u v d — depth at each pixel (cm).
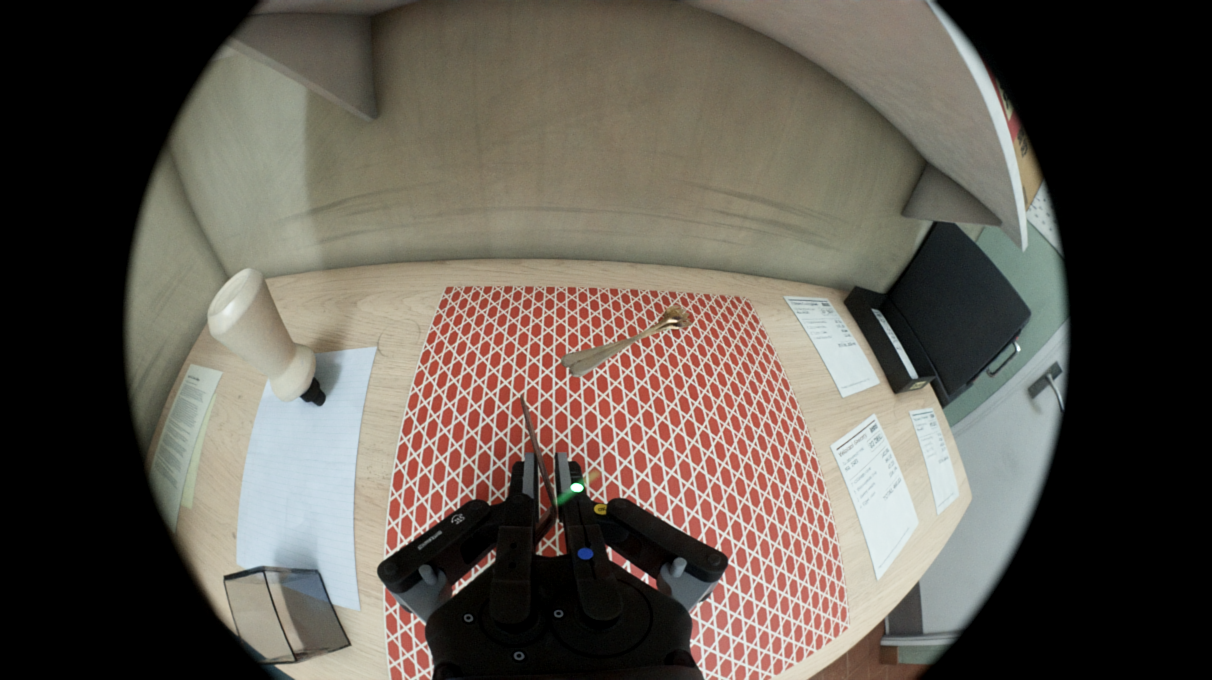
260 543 10.0
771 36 17.1
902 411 30.8
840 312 45.6
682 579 7.8
